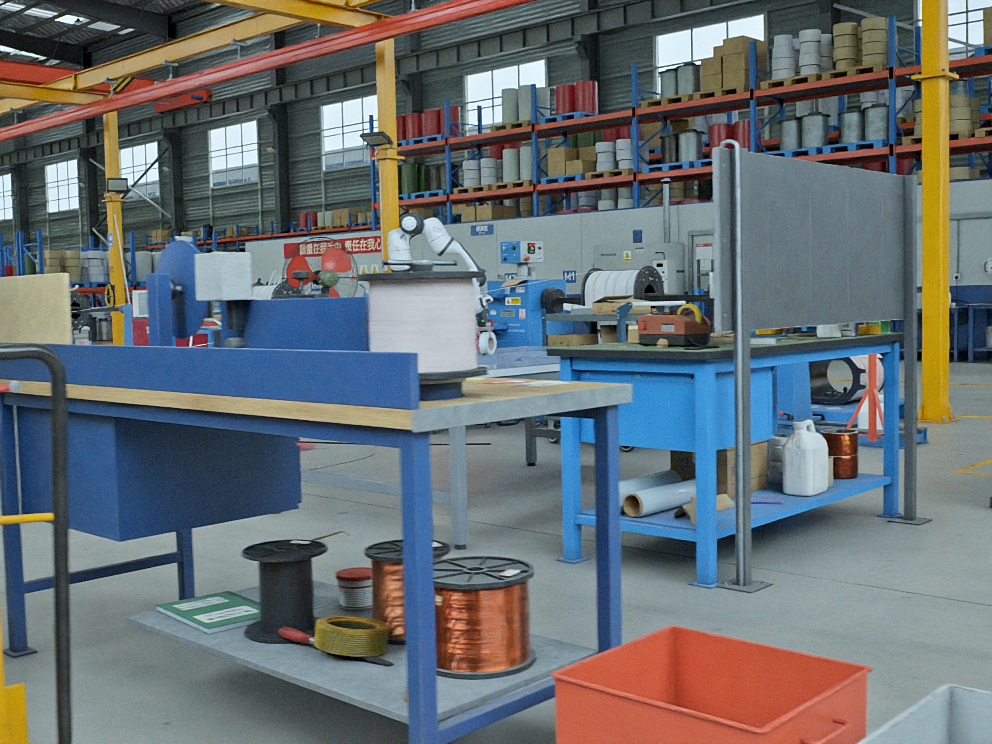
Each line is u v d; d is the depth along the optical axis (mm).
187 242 2809
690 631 2329
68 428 2991
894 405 4860
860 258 4438
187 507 2985
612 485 2434
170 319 2803
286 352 2212
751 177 3820
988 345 14667
